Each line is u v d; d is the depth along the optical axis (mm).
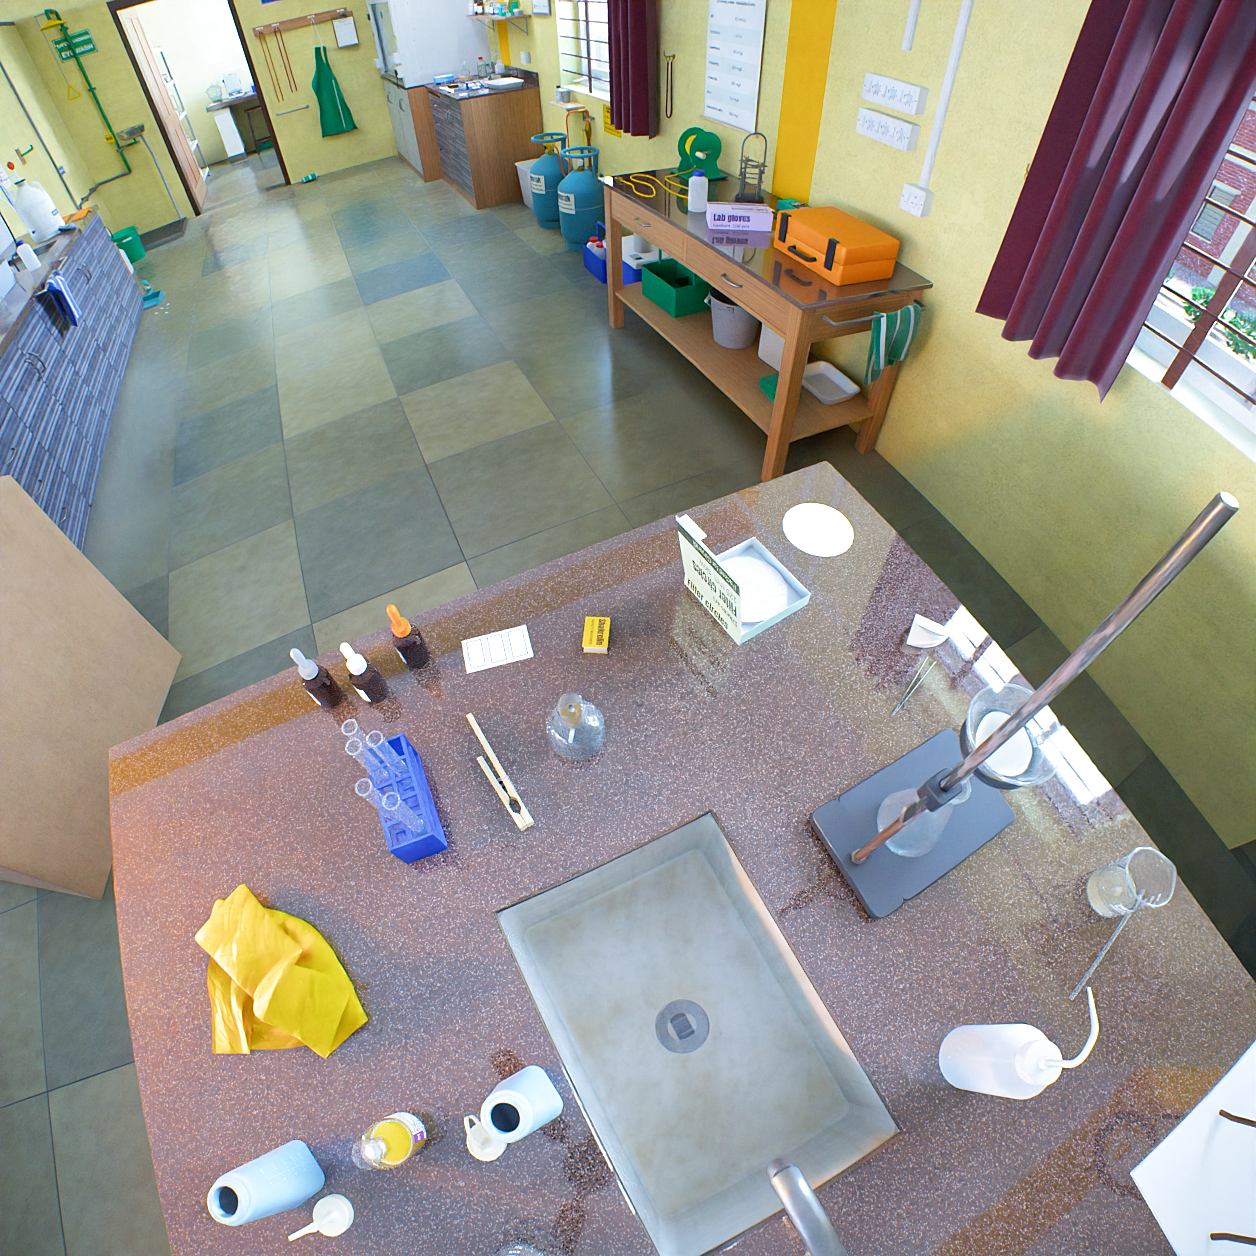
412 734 833
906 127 1569
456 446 2559
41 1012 1266
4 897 1444
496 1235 490
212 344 3315
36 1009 1269
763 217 2010
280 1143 531
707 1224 568
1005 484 1945
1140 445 1416
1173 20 775
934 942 659
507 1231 493
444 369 2919
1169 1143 485
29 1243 932
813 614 937
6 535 1218
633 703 858
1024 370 1679
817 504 1071
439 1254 476
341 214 4577
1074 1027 582
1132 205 1045
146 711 1769
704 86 2333
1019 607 2041
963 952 649
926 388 2102
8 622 1229
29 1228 952
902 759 774
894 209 1832
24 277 2316
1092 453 1574
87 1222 984
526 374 2858
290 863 725
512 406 2709
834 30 1619
